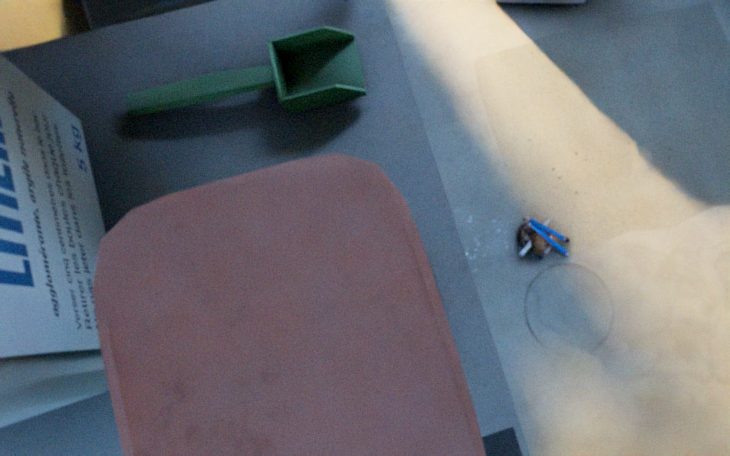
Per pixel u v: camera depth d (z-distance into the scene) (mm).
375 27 477
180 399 254
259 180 271
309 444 254
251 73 434
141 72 458
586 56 1506
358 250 270
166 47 463
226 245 267
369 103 465
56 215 339
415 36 1488
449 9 1508
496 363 434
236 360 258
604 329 1383
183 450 250
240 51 466
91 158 444
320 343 262
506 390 431
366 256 270
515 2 1508
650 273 1414
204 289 263
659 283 1411
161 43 463
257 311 262
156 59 461
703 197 1456
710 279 1420
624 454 1334
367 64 471
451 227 451
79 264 352
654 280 1411
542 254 1374
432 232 449
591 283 1401
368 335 263
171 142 449
